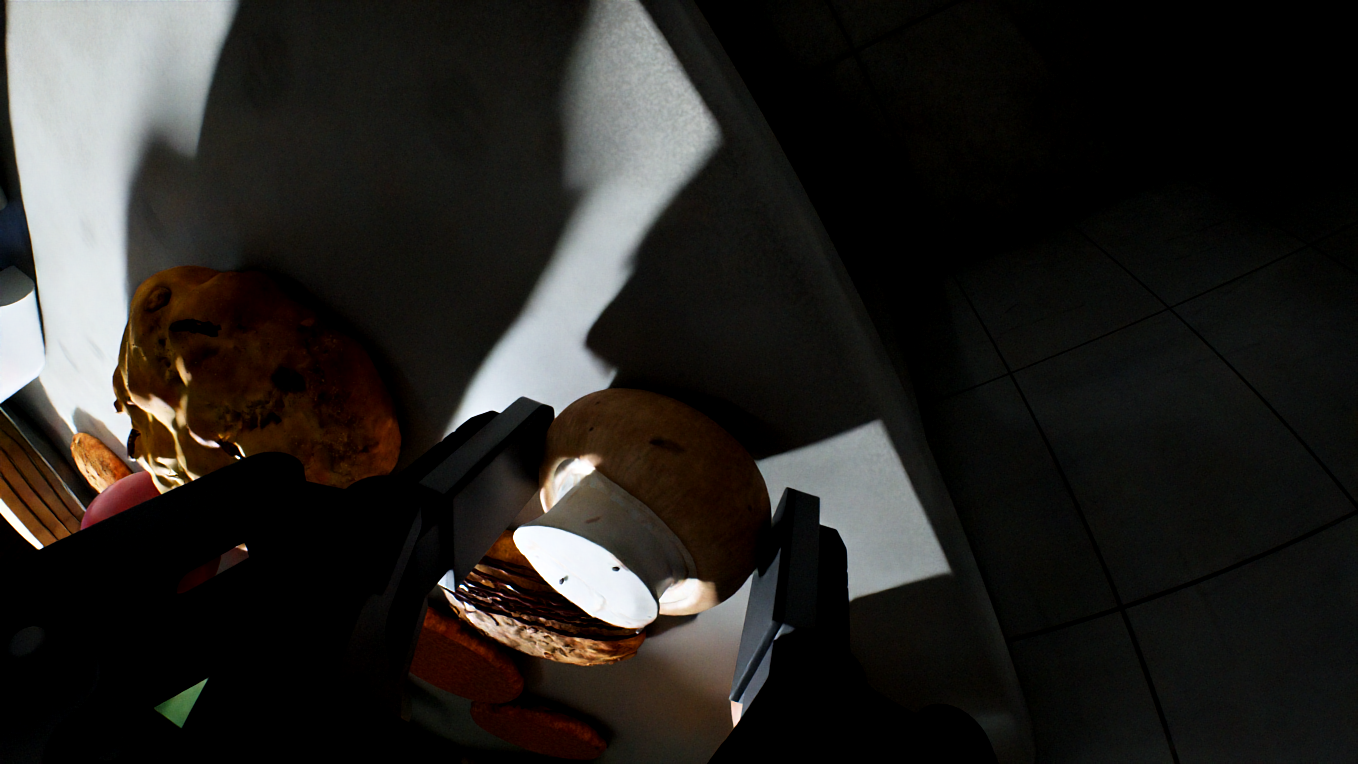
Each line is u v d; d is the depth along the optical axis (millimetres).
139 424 103
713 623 160
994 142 671
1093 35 556
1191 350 410
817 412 106
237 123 88
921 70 638
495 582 145
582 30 73
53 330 152
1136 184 651
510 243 96
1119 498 362
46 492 225
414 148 88
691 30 74
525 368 112
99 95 87
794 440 111
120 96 87
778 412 108
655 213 88
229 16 75
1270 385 329
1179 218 546
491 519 92
